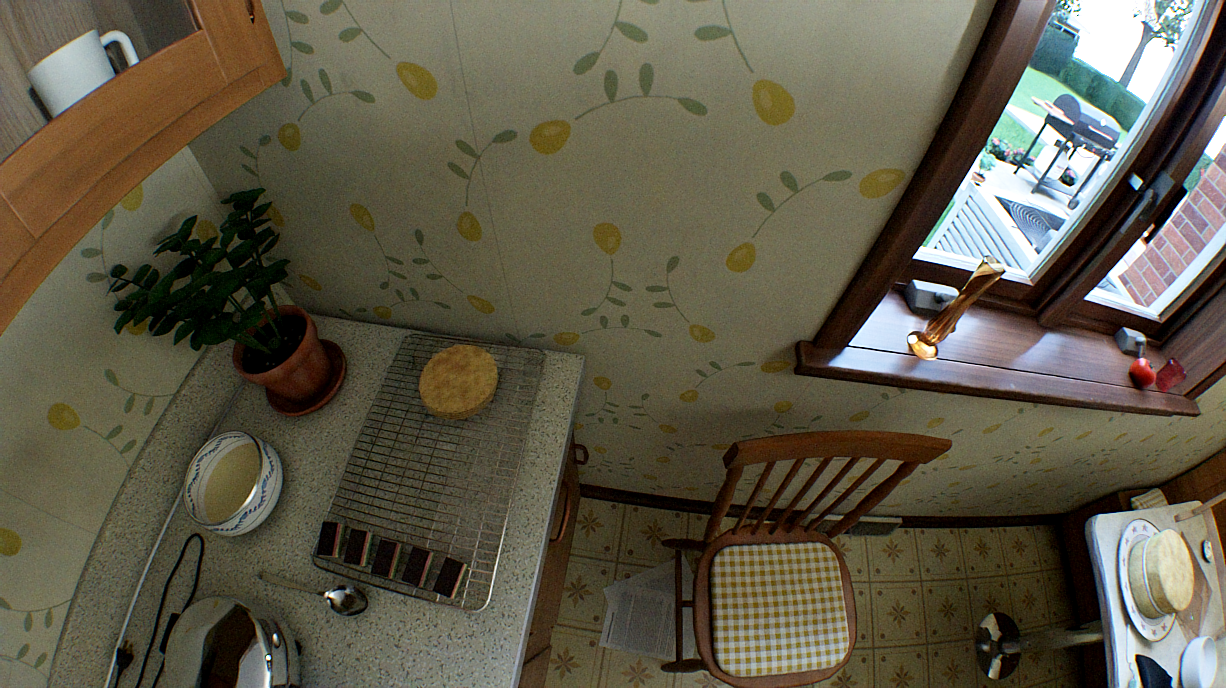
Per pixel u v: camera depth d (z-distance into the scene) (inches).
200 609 12.78
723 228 18.43
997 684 34.77
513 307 25.61
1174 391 19.97
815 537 35.85
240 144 17.95
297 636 15.59
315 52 13.91
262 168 19.18
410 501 20.60
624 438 38.92
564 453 22.88
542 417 24.06
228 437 19.70
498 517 20.33
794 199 16.53
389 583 17.84
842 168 14.94
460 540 19.48
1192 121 10.16
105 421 14.87
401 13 12.63
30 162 5.10
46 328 11.37
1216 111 8.33
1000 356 22.68
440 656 15.91
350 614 16.34
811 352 22.84
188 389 20.06
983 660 37.18
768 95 13.38
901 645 40.89
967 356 22.69
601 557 50.18
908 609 43.76
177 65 8.75
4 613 6.55
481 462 22.20
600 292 23.25
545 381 25.62
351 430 23.02
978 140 12.09
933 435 30.39
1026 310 24.78
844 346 22.96
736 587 32.59
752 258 19.50
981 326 24.36
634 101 14.50
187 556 17.02
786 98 13.32
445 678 15.30
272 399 23.37
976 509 45.40
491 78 14.48
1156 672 12.50
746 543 35.93
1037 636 31.83
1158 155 13.11
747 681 28.17
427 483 21.29
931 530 50.37
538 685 31.54
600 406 34.34
